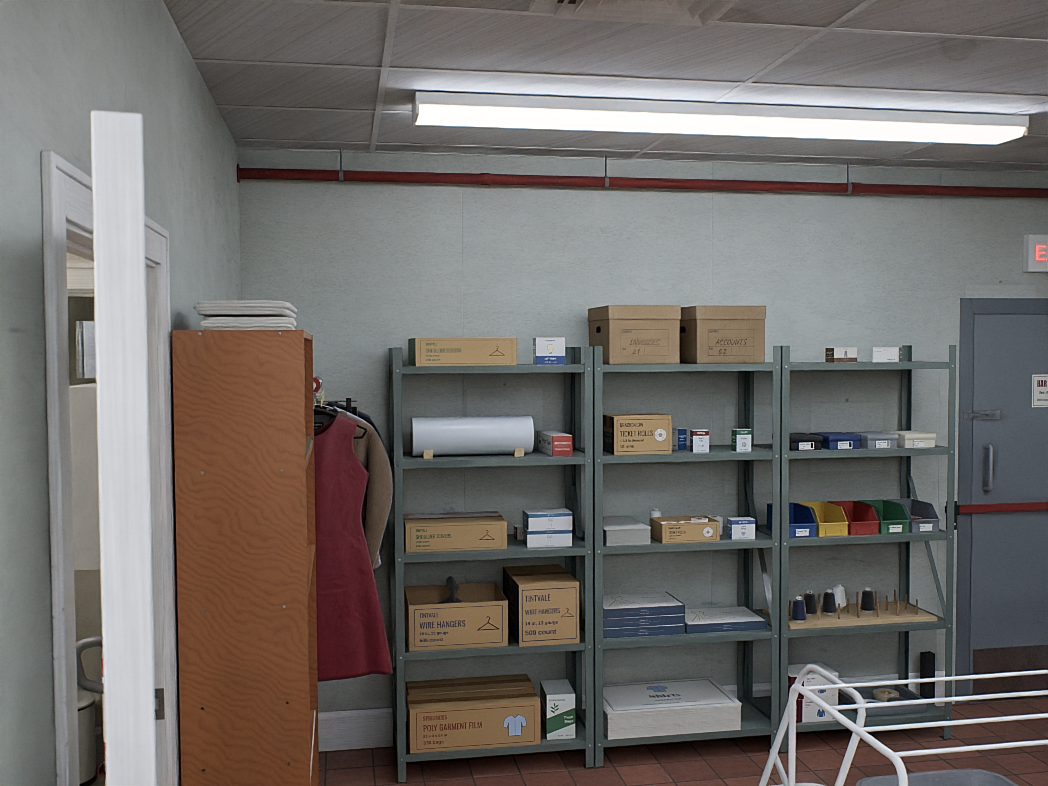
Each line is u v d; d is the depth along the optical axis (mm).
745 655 5091
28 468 1470
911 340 5236
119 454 880
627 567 5017
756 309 4626
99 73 1938
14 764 1389
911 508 5098
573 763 4618
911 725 2362
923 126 3964
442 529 4465
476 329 4839
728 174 5029
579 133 4347
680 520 4807
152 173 2478
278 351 2625
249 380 2615
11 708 1380
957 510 5273
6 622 1365
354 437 3924
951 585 4844
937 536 4825
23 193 1462
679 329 4571
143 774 896
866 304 5185
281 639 2655
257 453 2626
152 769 899
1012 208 5308
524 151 4735
